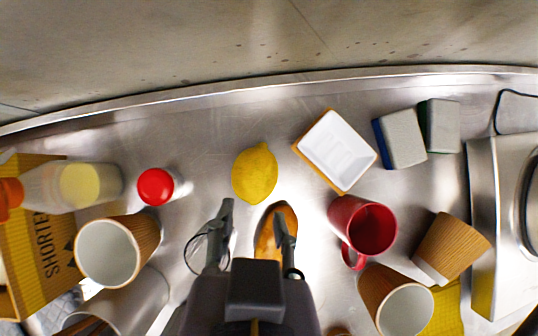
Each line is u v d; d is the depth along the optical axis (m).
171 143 0.388
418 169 0.410
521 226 0.335
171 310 0.394
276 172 0.347
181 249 0.392
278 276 0.126
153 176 0.327
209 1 0.163
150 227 0.343
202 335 0.107
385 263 0.410
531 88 0.422
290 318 0.123
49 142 0.377
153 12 0.163
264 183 0.330
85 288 0.385
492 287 0.353
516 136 0.341
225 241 0.222
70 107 0.322
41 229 0.304
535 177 0.321
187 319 0.115
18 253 0.256
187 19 0.181
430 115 0.370
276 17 0.196
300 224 0.401
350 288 0.408
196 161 0.391
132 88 0.303
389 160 0.383
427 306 0.312
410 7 0.192
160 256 0.391
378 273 0.356
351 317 0.410
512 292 0.348
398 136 0.364
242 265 0.131
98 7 0.143
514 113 0.420
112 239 0.349
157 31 0.189
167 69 0.267
